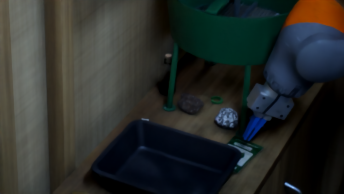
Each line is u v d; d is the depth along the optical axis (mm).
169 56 2111
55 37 1725
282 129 2018
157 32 2244
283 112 1862
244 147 1944
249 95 1870
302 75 1742
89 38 1912
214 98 2133
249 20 1873
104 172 1778
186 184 1833
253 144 1958
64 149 1832
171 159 1910
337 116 2422
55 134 1827
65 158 1844
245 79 1946
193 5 2173
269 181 1918
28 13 1664
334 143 2460
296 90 1796
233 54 1924
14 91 1680
